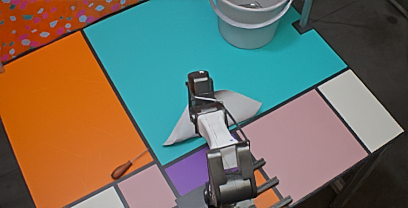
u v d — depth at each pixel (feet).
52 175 4.633
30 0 4.917
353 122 5.002
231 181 3.168
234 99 4.802
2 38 5.105
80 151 4.785
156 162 4.733
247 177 3.158
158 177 4.645
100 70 5.342
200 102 3.945
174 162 4.736
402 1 9.439
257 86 5.242
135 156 4.766
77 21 5.565
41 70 5.339
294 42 5.590
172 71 5.341
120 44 5.549
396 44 9.099
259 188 4.533
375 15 9.515
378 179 7.527
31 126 4.935
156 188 4.582
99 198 4.513
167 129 4.939
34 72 5.323
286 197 4.471
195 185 4.604
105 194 4.537
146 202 4.501
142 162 4.731
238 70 5.357
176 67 5.371
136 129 4.934
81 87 5.214
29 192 4.525
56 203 4.472
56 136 4.875
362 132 4.936
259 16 4.924
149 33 5.642
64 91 5.183
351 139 4.890
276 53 5.496
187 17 5.786
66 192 4.538
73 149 4.796
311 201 7.329
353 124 4.989
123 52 5.484
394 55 8.944
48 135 4.880
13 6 4.862
